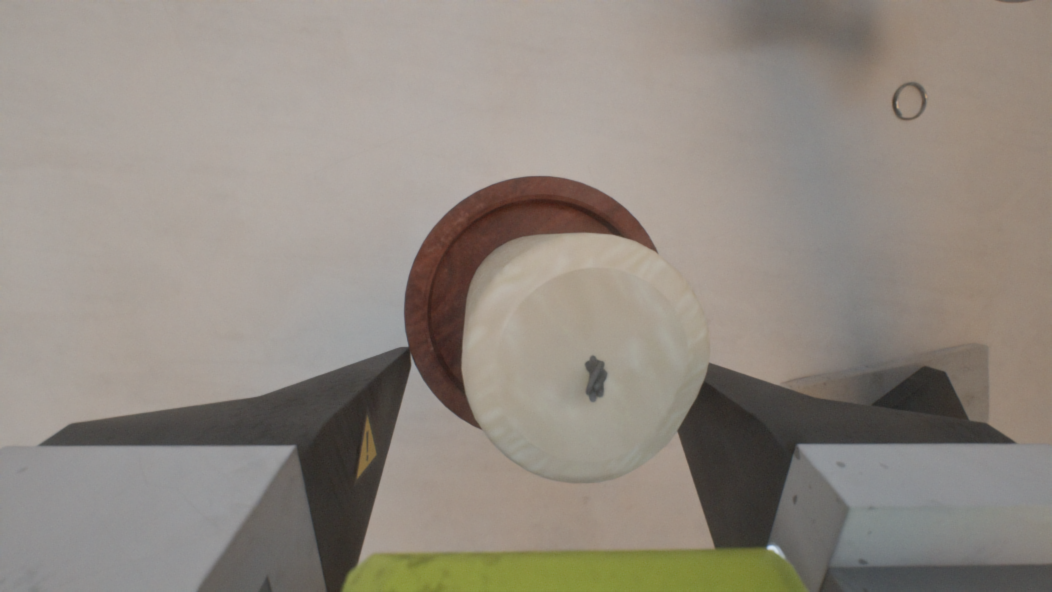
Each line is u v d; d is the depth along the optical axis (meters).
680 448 0.387
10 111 0.288
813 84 0.364
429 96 0.323
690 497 0.394
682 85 0.348
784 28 0.354
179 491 0.053
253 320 0.324
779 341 0.388
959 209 0.397
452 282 0.121
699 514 0.397
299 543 0.062
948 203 0.395
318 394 0.082
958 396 0.406
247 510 0.051
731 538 0.082
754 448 0.074
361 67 0.314
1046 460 0.062
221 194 0.311
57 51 0.288
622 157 0.348
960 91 0.383
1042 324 0.426
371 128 0.320
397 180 0.327
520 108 0.333
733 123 0.358
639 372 0.070
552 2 0.327
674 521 0.395
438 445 0.355
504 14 0.323
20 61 0.285
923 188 0.390
